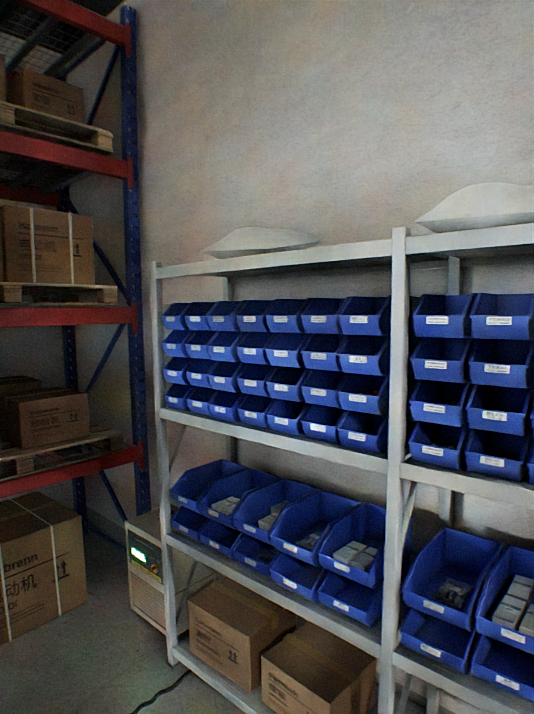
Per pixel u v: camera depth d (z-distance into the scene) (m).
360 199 1.913
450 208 1.255
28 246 2.417
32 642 2.466
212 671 2.131
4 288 2.228
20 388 2.861
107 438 2.753
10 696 2.083
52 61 3.504
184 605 2.516
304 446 1.585
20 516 2.758
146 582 2.597
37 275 2.469
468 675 1.300
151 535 2.495
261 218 2.294
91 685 2.173
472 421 1.222
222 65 2.381
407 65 1.717
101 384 3.562
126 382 3.305
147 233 2.968
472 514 1.711
